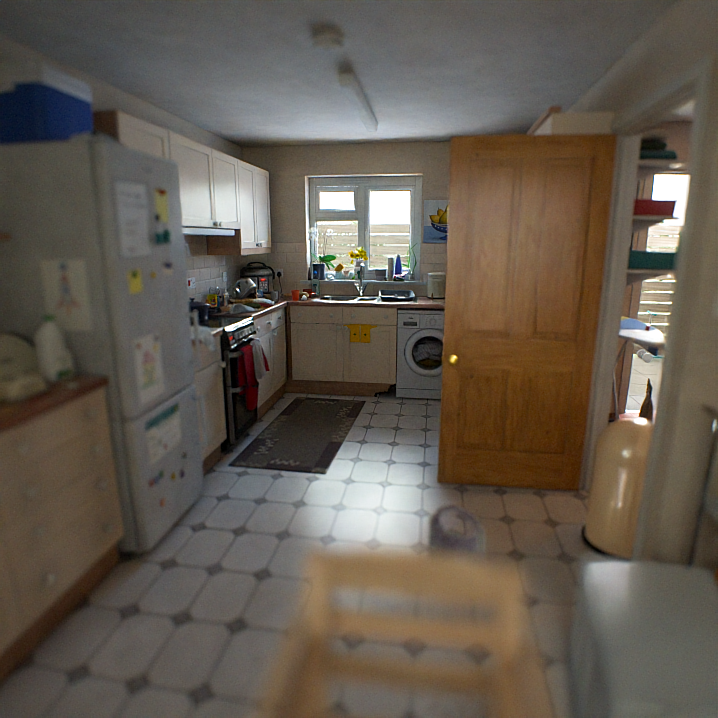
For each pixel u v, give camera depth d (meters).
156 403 2.325
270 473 3.190
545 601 2.038
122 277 2.029
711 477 1.825
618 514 2.251
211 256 4.323
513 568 0.828
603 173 2.514
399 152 4.706
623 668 1.204
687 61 1.763
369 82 2.899
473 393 2.893
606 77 2.649
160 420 2.361
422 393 4.644
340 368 4.693
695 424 1.789
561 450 2.902
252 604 2.025
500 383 2.857
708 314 1.695
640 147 2.652
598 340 2.752
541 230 2.636
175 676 1.673
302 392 4.861
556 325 2.733
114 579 2.165
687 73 1.736
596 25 2.074
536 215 2.622
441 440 2.985
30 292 2.068
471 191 2.642
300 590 2.111
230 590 2.107
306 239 5.036
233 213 4.001
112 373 2.099
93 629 1.875
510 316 2.766
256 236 4.528
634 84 2.260
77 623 1.903
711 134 1.603
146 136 2.745
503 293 2.736
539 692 0.748
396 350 4.593
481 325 2.795
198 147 3.349
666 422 1.876
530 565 2.269
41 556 1.738
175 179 2.413
